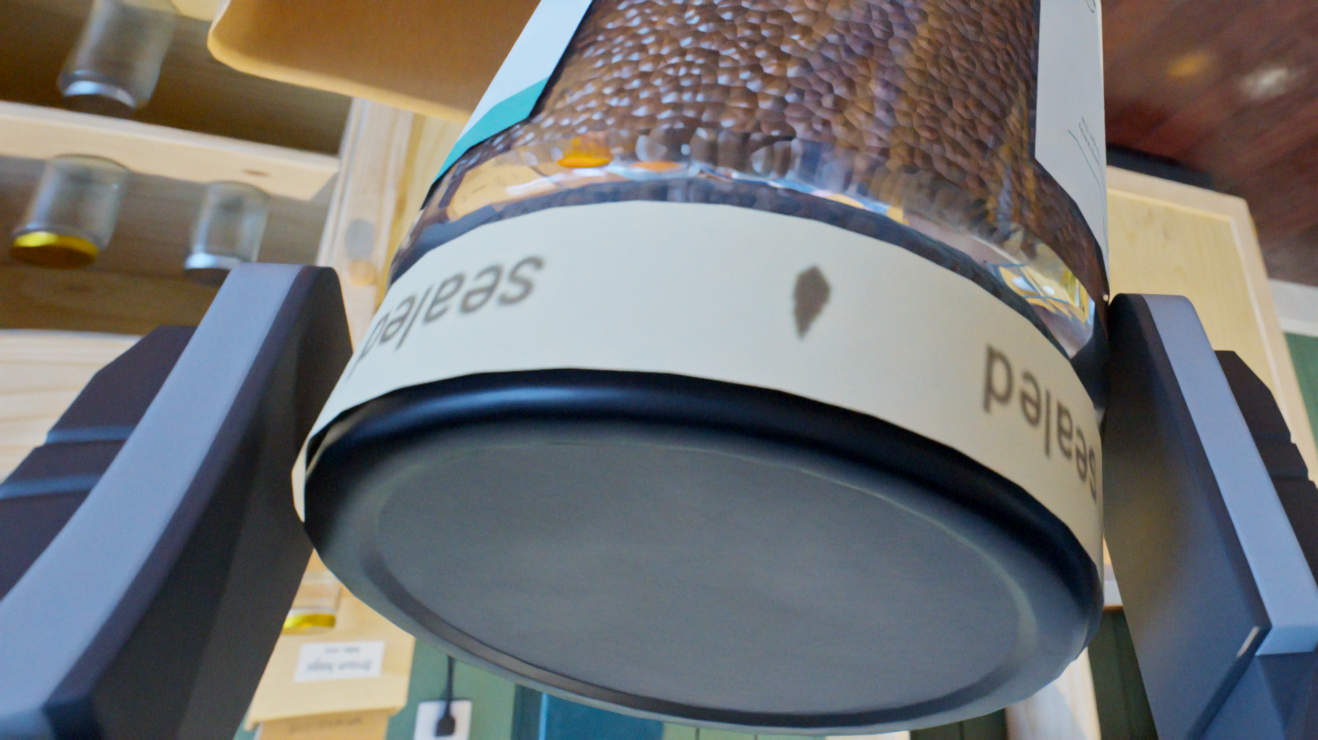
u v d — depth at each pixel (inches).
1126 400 4.14
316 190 58.08
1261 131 96.09
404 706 60.29
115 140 52.18
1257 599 3.18
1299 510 3.68
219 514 2.84
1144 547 3.88
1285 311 125.43
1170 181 98.36
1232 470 3.56
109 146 52.54
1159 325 4.07
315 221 60.82
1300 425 86.52
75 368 44.98
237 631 3.02
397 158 57.11
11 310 60.26
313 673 50.82
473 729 61.53
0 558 2.76
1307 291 129.85
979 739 78.14
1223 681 3.27
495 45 10.13
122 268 62.88
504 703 63.06
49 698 2.40
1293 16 81.44
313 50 9.00
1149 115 91.45
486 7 10.27
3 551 2.77
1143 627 3.84
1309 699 2.90
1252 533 3.37
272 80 66.55
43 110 50.51
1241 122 94.29
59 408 44.12
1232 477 3.54
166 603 2.62
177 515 2.73
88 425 3.05
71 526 2.67
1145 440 3.94
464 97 9.67
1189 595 3.51
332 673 51.17
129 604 2.55
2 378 43.83
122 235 59.74
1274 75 88.29
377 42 9.38
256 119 69.75
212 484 2.81
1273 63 86.72
